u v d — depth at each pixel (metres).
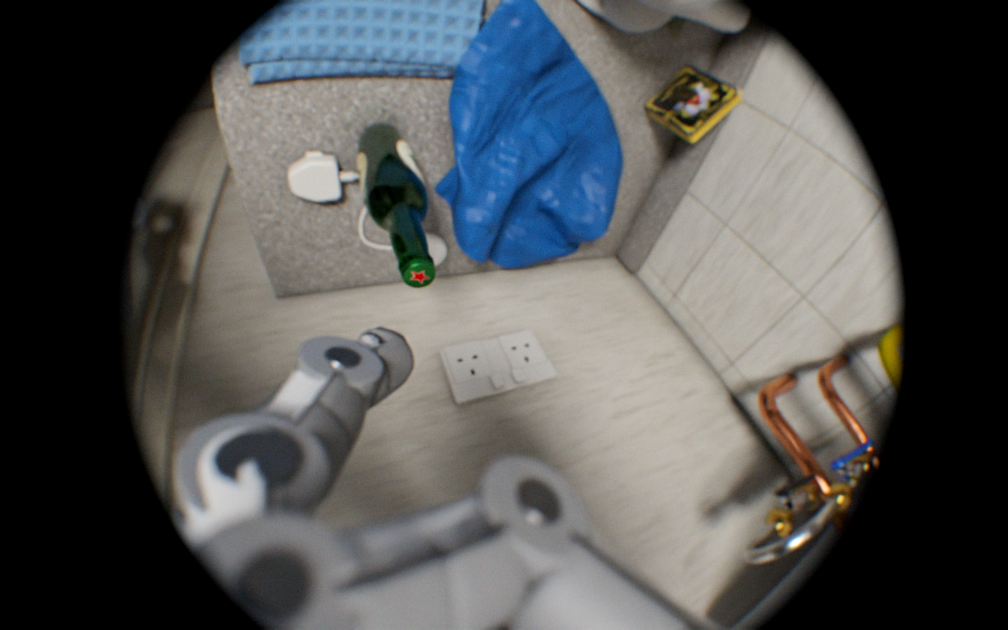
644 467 0.417
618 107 0.439
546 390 0.463
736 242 0.472
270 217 0.372
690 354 0.566
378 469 0.355
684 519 0.382
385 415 0.395
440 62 0.315
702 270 0.533
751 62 0.380
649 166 0.543
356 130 0.343
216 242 0.514
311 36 0.256
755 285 0.458
